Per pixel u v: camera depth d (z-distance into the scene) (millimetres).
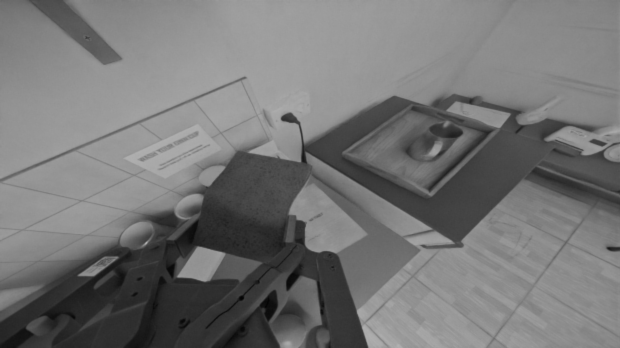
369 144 564
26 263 366
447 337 865
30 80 209
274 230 131
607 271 936
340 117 688
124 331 60
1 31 177
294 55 382
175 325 68
